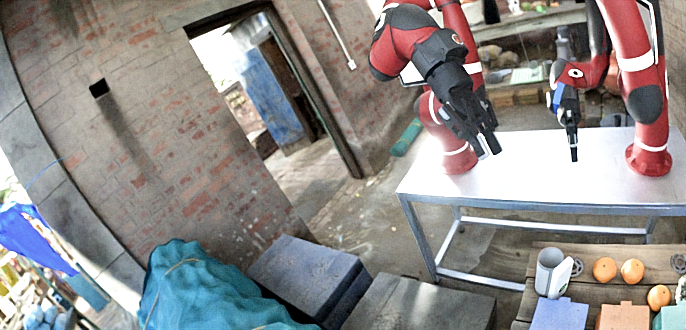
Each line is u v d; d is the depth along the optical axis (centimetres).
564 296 46.2
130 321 242.9
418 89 368.1
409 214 121.8
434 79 42.9
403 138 306.1
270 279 155.9
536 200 72.6
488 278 117.1
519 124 233.8
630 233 78.9
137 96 136.4
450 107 39.1
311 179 360.3
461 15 69.8
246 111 574.4
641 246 38.4
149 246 138.4
